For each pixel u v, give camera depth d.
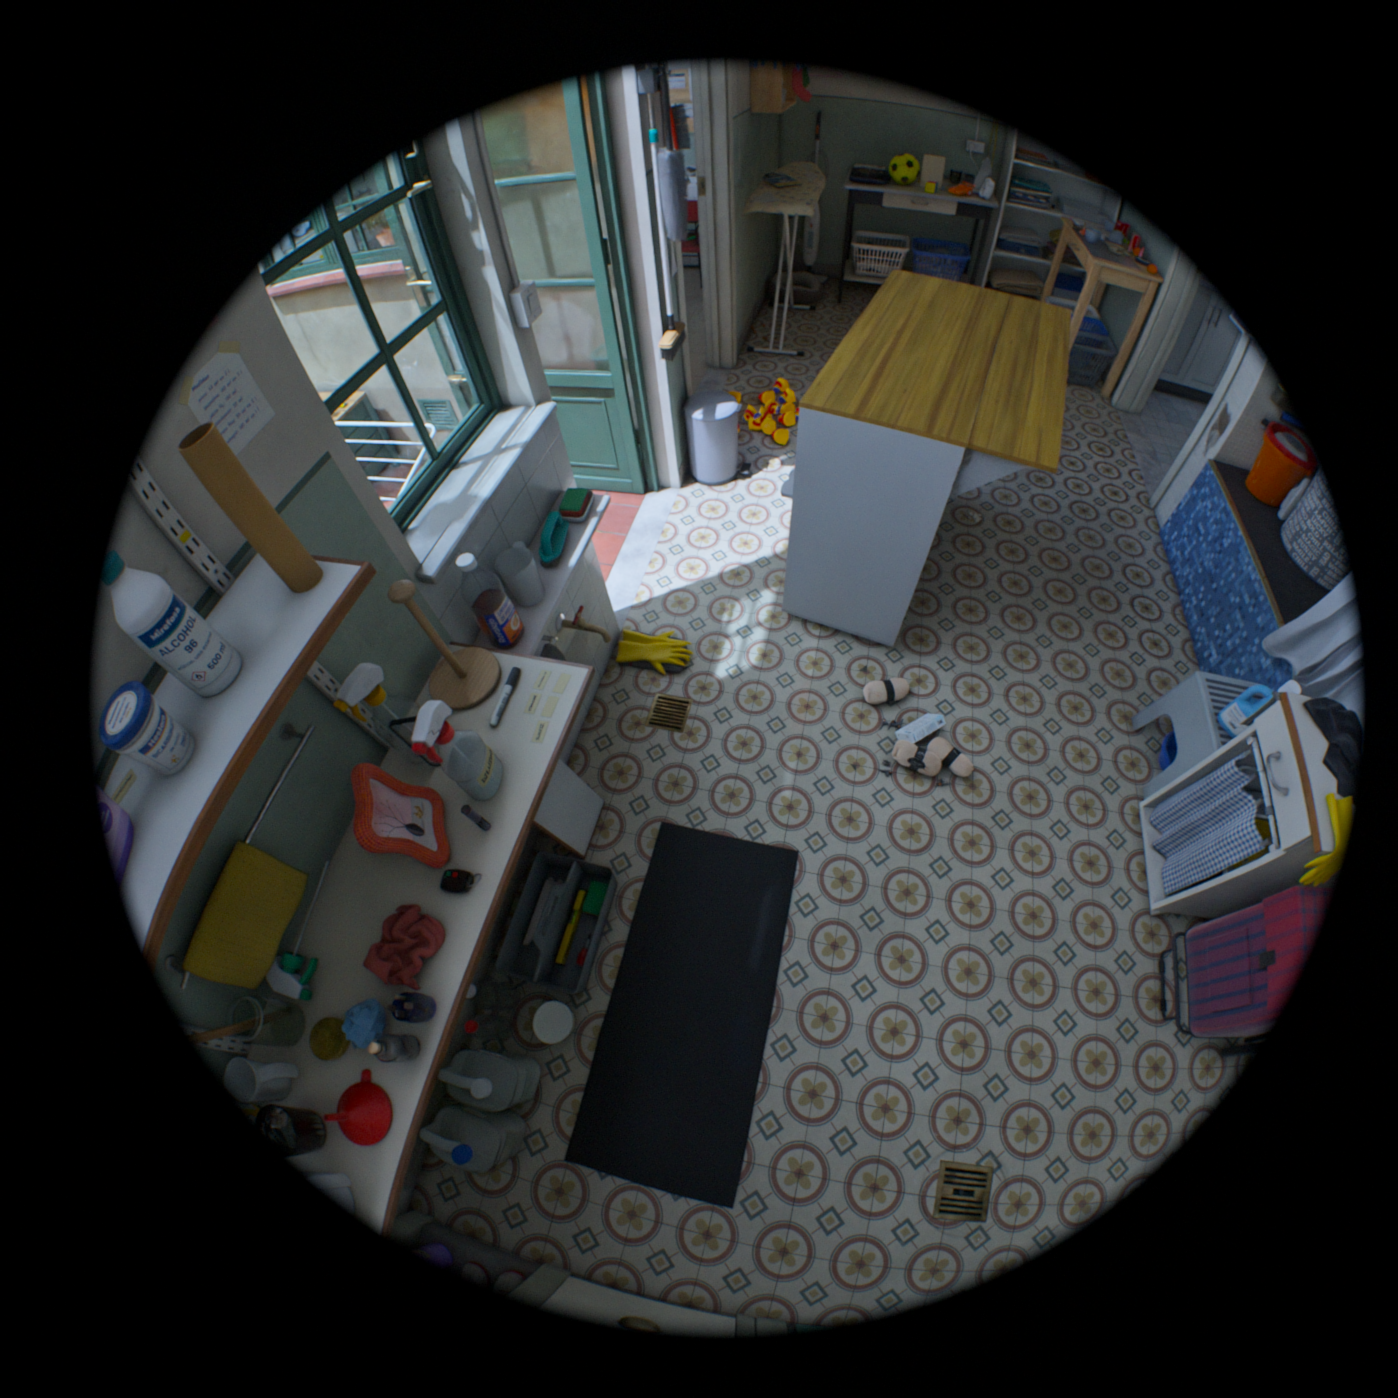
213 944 0.641
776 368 3.315
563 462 1.535
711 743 1.968
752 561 2.436
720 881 1.711
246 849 0.702
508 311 1.137
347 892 0.884
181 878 0.462
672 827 1.806
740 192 2.723
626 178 1.615
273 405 0.669
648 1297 1.138
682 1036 1.485
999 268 3.679
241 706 0.554
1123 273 2.542
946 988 1.530
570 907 1.649
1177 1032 1.410
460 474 1.198
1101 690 2.038
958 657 2.135
